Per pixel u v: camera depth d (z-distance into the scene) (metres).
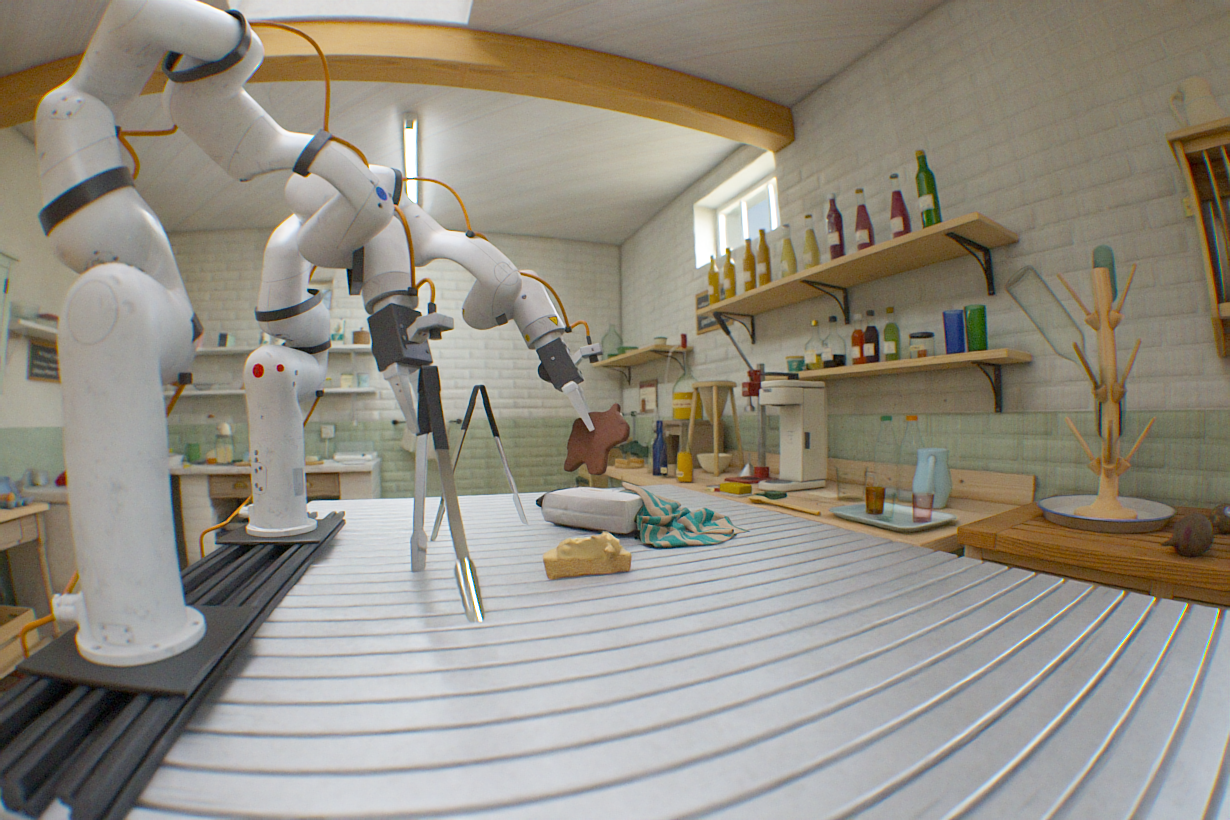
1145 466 0.822
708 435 2.583
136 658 0.243
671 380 3.280
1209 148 0.458
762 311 2.320
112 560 0.249
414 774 0.248
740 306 2.221
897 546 0.733
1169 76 0.569
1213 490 0.637
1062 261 1.017
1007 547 0.750
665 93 1.770
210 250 2.864
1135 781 0.144
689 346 2.973
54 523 1.311
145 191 2.062
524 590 0.607
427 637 0.453
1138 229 0.786
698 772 0.260
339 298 3.265
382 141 2.198
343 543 0.801
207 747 0.224
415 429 0.582
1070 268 0.997
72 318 0.228
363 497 2.884
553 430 3.874
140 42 0.237
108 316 0.245
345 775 0.242
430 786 0.239
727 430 2.679
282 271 0.691
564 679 0.387
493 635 0.468
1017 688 0.286
